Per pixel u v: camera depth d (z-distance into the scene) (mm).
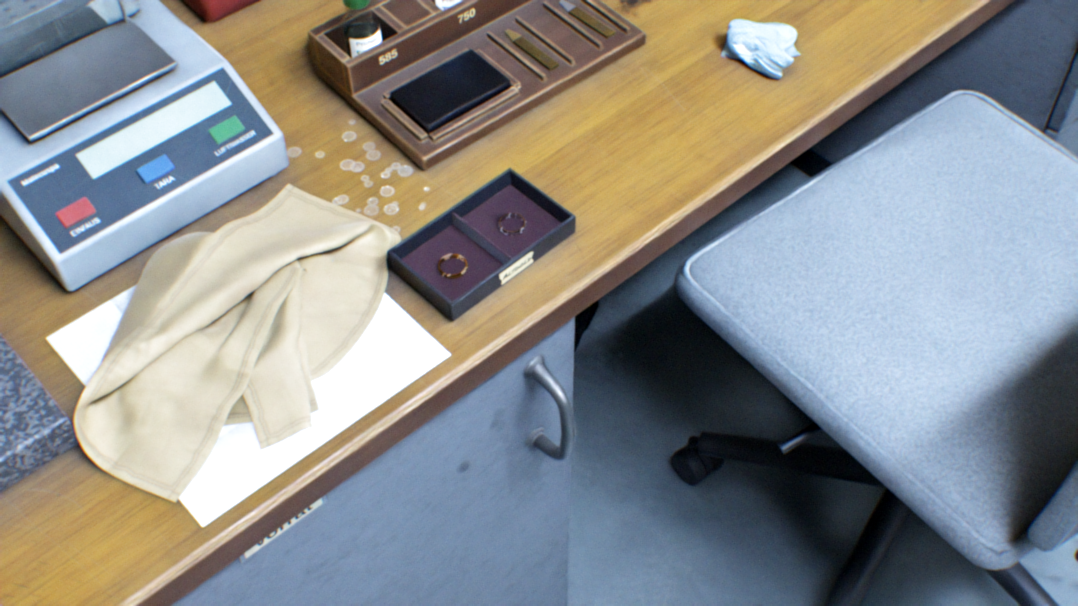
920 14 1111
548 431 1106
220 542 800
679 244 1964
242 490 818
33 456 813
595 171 995
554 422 1104
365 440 846
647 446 1737
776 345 1272
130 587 778
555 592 1351
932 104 1494
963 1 1121
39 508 812
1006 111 1483
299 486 825
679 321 1871
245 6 1119
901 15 1110
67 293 922
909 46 1084
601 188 984
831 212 1362
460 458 1023
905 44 1086
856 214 1360
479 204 965
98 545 796
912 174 1406
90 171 914
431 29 1040
